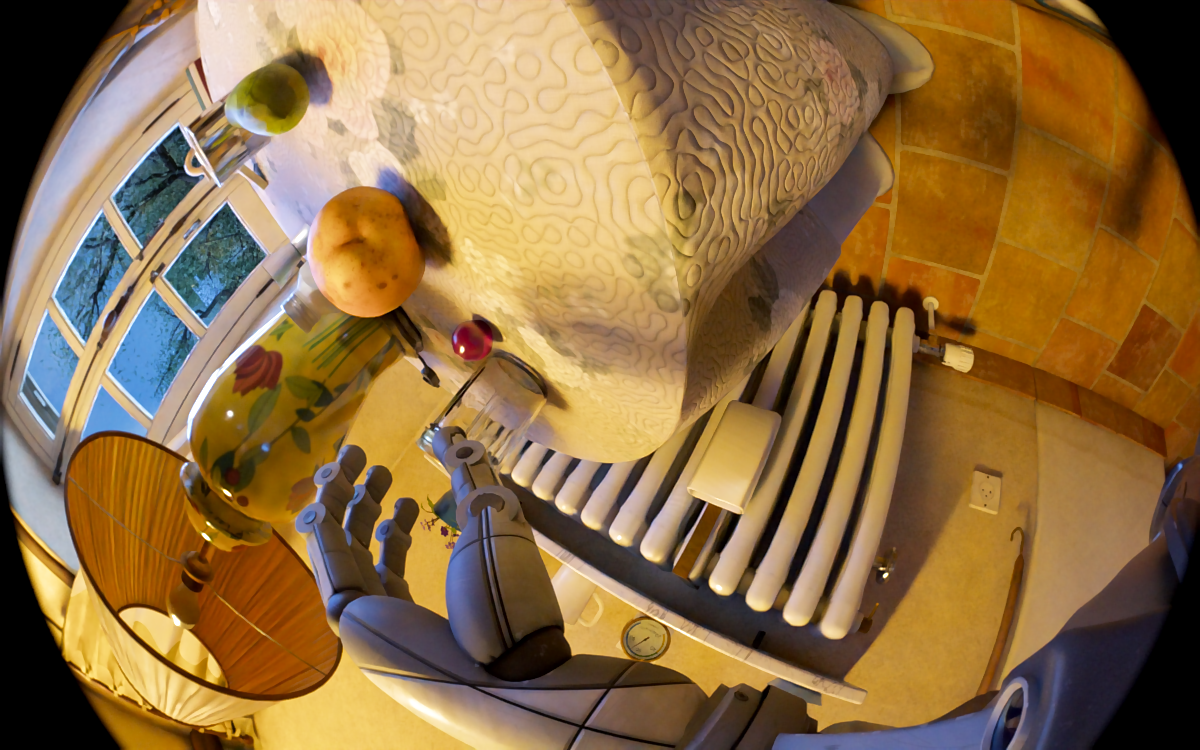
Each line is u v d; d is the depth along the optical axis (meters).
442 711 0.059
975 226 0.465
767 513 0.508
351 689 0.628
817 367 0.622
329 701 0.604
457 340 0.253
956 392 0.625
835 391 0.576
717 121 0.106
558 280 0.172
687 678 0.077
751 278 0.280
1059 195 0.259
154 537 0.244
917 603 0.435
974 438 0.549
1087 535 0.257
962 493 0.504
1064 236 0.296
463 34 0.079
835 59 0.126
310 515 0.112
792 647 0.490
